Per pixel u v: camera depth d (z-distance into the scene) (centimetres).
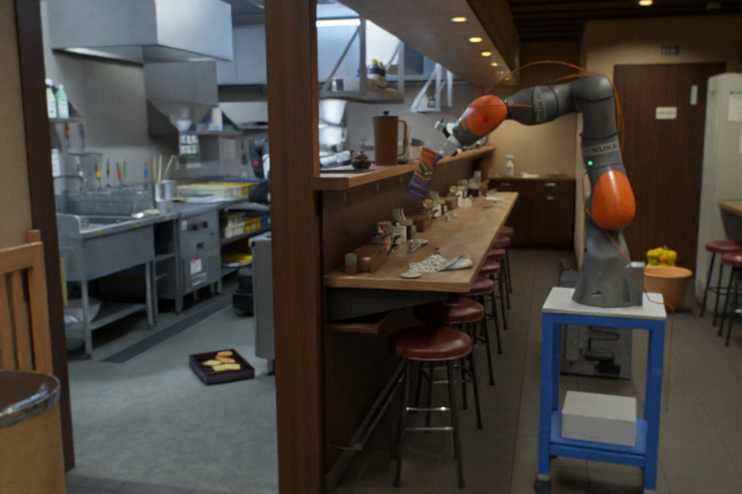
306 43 240.5
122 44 501.3
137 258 498.1
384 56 661.4
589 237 274.6
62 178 531.9
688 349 464.8
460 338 283.3
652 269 584.0
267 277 407.0
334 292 268.6
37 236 275.5
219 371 426.5
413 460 309.2
